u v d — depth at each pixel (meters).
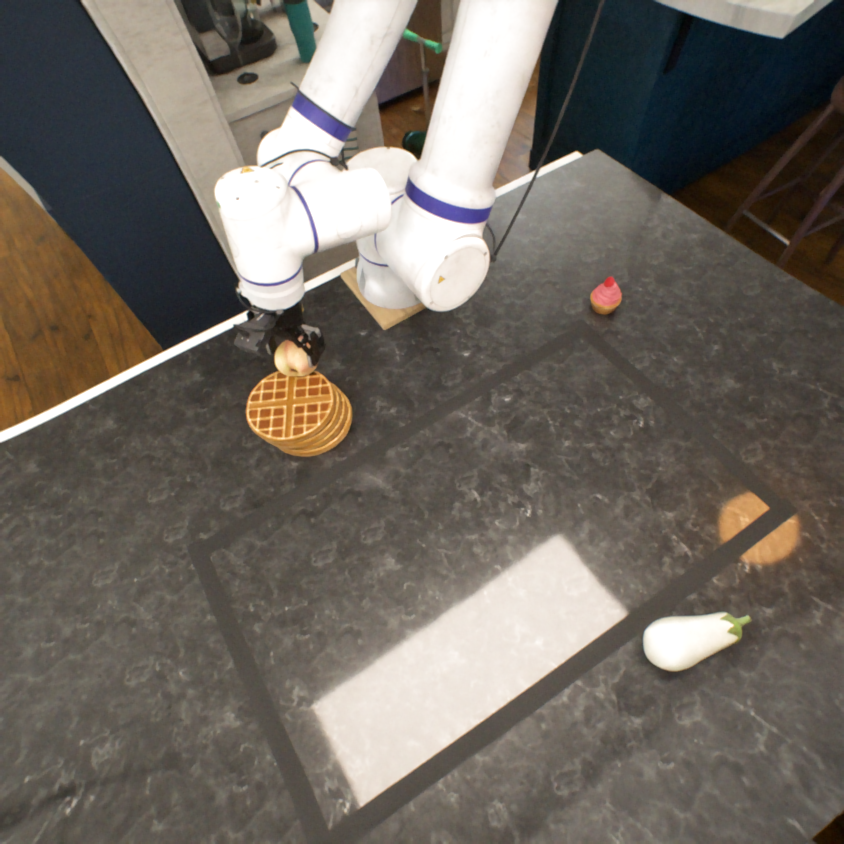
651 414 1.004
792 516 0.881
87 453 1.060
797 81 2.625
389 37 0.739
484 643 0.818
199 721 0.791
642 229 1.269
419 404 1.059
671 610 0.821
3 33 1.350
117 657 0.849
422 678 0.799
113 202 1.641
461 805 0.712
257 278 0.762
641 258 1.219
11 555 0.958
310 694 0.800
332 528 0.935
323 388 1.008
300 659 0.827
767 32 1.651
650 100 2.051
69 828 0.749
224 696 0.807
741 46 2.188
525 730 0.753
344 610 0.860
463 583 0.867
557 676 0.786
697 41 2.009
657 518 0.898
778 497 0.899
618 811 0.697
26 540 0.971
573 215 1.314
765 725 0.735
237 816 0.728
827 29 2.477
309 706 0.791
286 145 0.800
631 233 1.265
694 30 1.962
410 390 1.078
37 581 0.928
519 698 0.775
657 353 1.076
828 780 0.710
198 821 0.730
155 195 1.696
